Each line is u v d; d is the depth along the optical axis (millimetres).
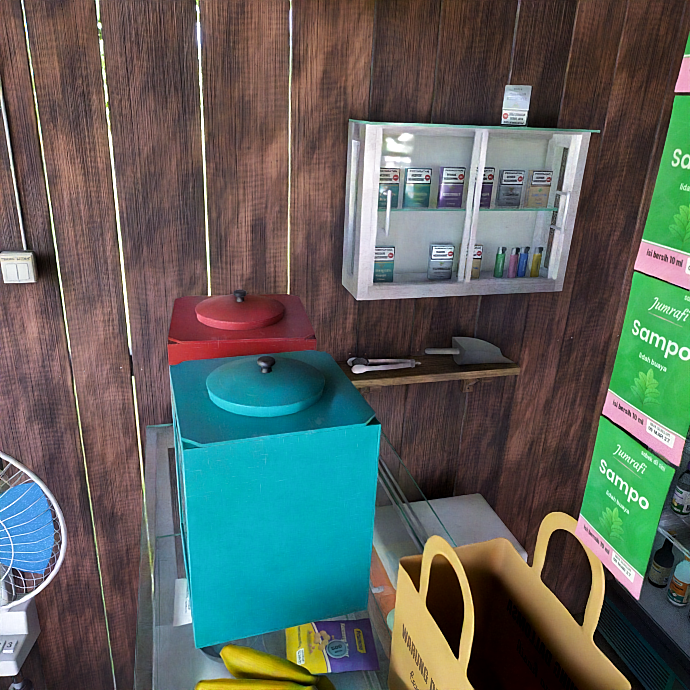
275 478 718
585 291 1776
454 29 1404
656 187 268
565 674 623
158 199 1369
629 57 1543
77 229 1349
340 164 1449
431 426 1810
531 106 1522
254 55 1313
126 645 1811
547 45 1475
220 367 823
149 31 1245
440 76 1435
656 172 1690
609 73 1544
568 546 2168
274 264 1498
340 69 1370
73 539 1632
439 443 1841
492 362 1656
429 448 1838
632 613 2019
